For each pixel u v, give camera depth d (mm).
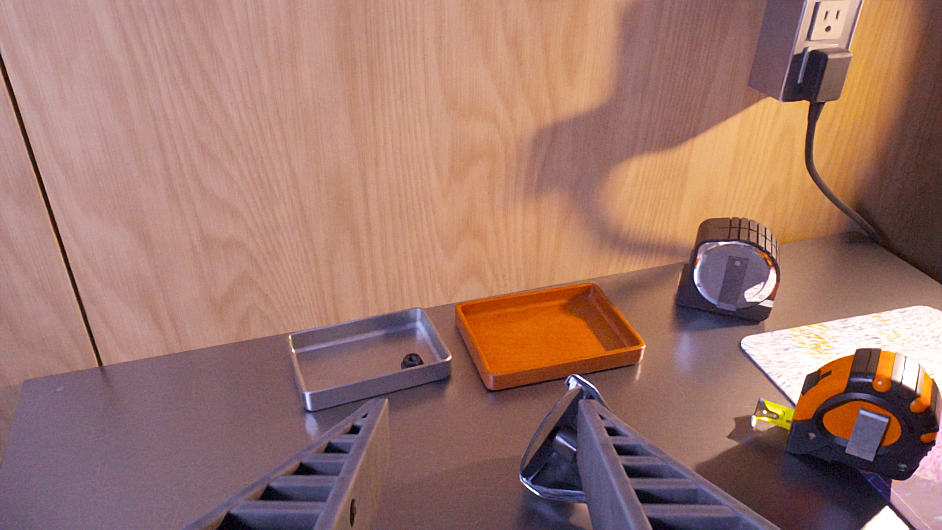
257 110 561
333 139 594
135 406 587
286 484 122
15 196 535
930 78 781
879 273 786
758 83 688
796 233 838
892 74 759
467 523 497
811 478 537
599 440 141
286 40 541
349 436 143
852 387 503
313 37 546
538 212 701
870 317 711
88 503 504
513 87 623
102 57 506
